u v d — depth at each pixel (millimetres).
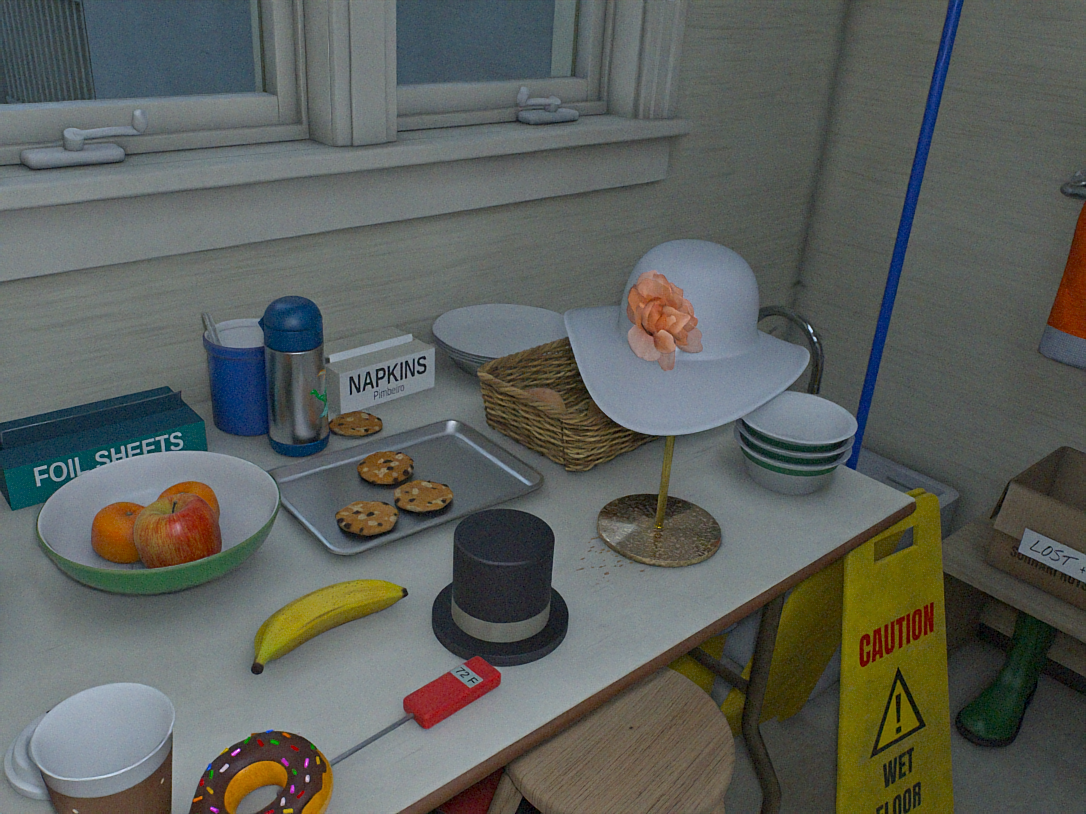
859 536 1102
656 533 1061
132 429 1114
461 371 1442
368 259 1436
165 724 654
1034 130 1792
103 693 659
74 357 1198
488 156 1464
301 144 1327
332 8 1246
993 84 1826
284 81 1330
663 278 872
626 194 1758
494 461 1197
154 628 882
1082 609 1638
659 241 1869
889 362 2135
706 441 1285
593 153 1643
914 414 2121
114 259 1171
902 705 1490
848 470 1236
